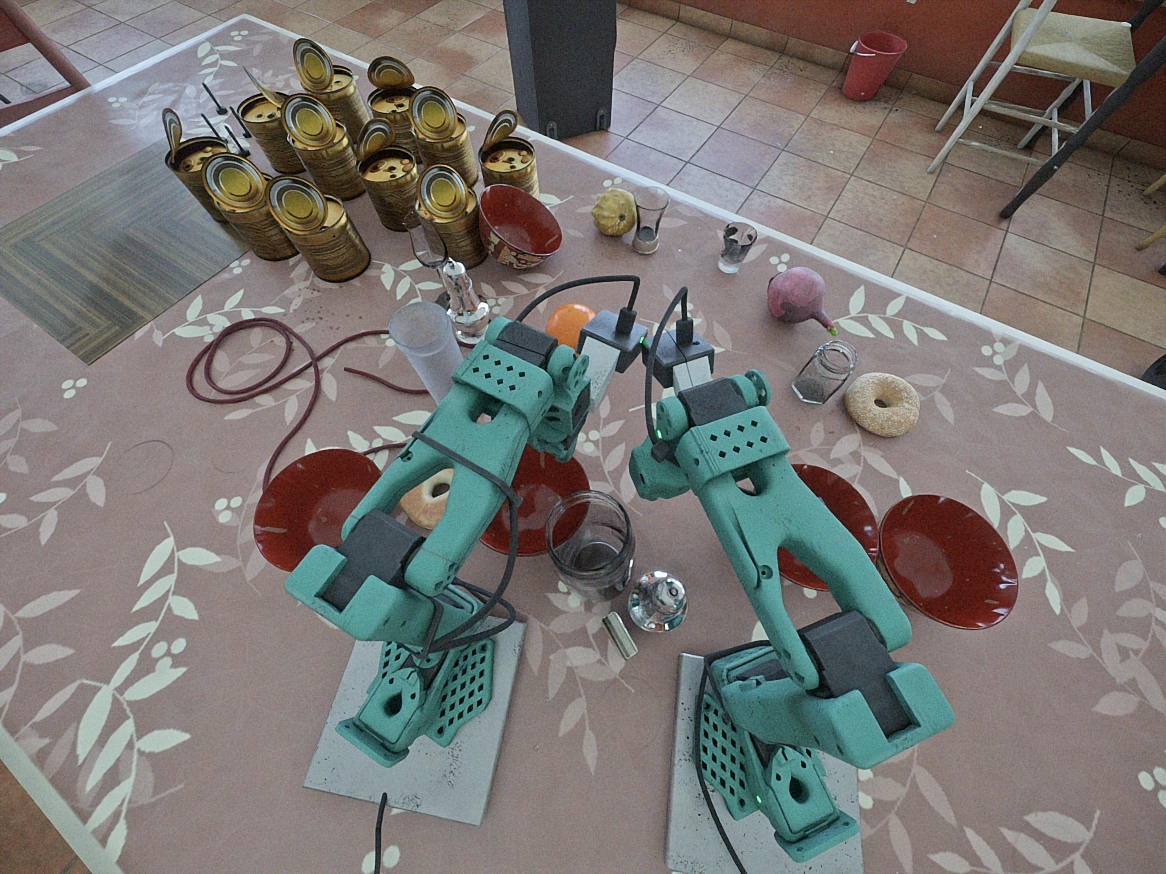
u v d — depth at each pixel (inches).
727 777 14.07
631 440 20.72
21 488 19.37
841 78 89.75
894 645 7.84
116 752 15.10
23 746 15.07
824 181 75.27
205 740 15.37
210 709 15.80
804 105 85.33
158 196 27.87
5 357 22.42
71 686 15.96
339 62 34.67
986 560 16.58
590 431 20.90
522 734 15.60
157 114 31.80
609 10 66.24
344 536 8.59
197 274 25.00
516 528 9.73
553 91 72.17
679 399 9.80
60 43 92.79
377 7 101.15
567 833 14.42
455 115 25.52
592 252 26.12
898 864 14.17
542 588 17.77
